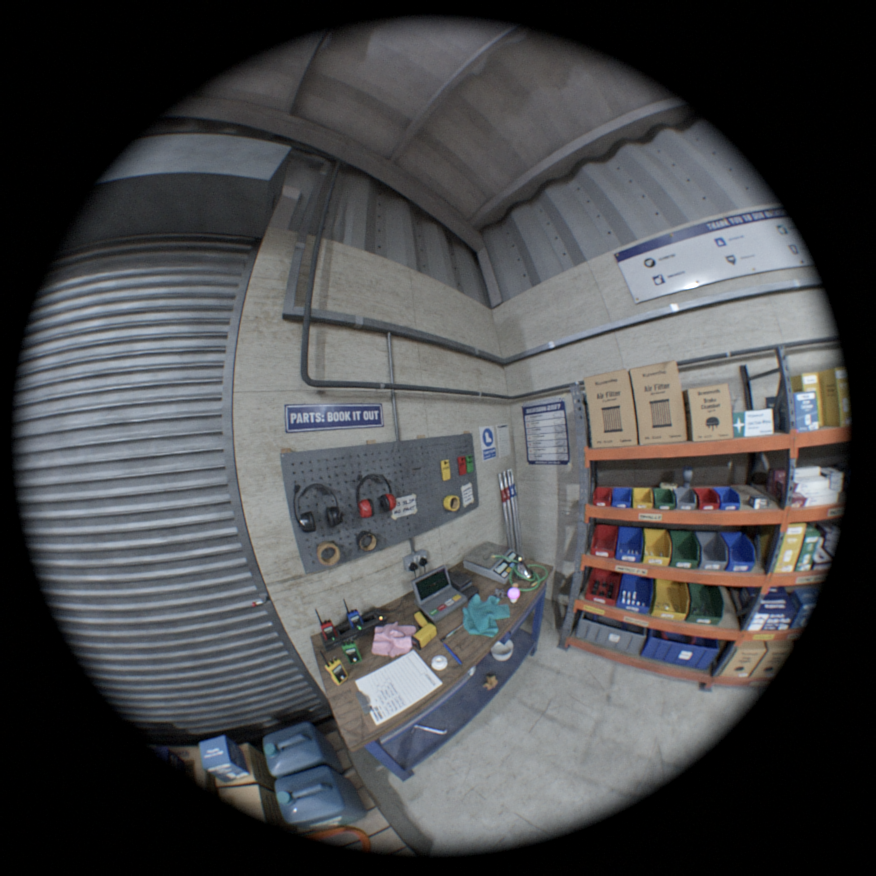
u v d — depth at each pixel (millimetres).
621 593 878
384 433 1074
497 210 1589
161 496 434
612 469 1214
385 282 1137
